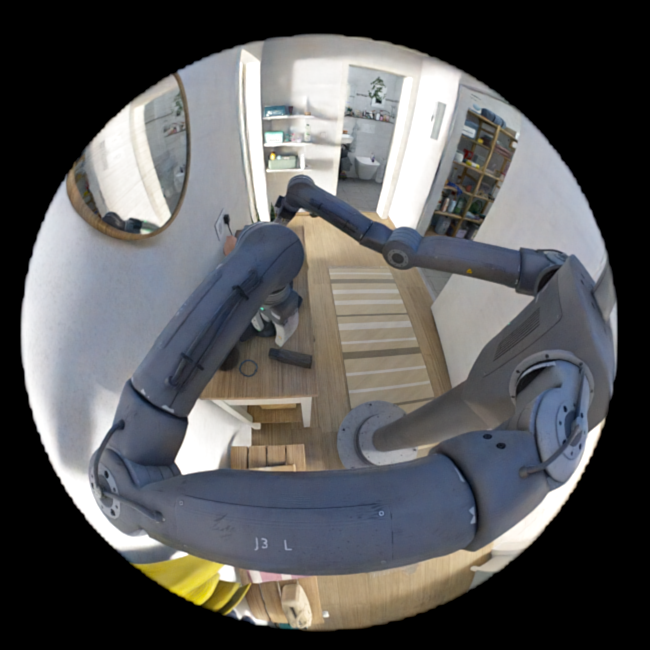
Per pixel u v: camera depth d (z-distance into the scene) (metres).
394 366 1.592
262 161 1.899
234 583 0.272
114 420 0.151
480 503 0.101
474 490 0.111
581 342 0.129
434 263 0.503
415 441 0.725
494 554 0.685
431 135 1.360
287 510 0.119
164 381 0.179
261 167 1.956
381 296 1.966
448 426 0.521
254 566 0.099
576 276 0.167
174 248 0.522
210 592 0.177
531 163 0.569
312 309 1.846
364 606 0.630
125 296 0.336
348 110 2.572
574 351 0.139
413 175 1.961
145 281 0.403
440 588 0.634
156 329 0.449
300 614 0.316
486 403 0.292
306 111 1.573
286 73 1.157
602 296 0.123
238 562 0.097
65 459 0.124
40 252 0.100
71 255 0.182
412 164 1.922
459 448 0.142
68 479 0.105
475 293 1.283
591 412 0.116
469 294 1.350
